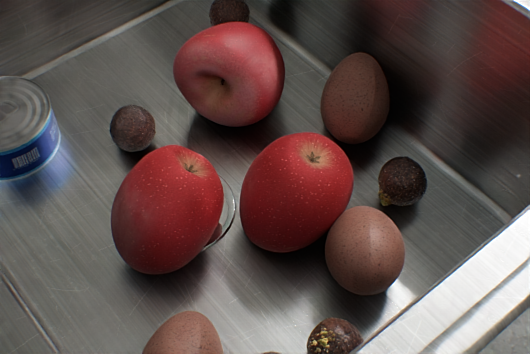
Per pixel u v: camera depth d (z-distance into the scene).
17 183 0.646
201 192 0.549
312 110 0.695
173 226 0.545
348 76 0.635
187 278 0.588
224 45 0.631
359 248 0.537
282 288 0.583
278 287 0.583
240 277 0.589
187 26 0.765
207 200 0.553
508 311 0.376
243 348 0.553
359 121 0.631
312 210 0.551
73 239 0.611
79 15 0.723
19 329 0.373
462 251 0.602
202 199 0.549
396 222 0.619
